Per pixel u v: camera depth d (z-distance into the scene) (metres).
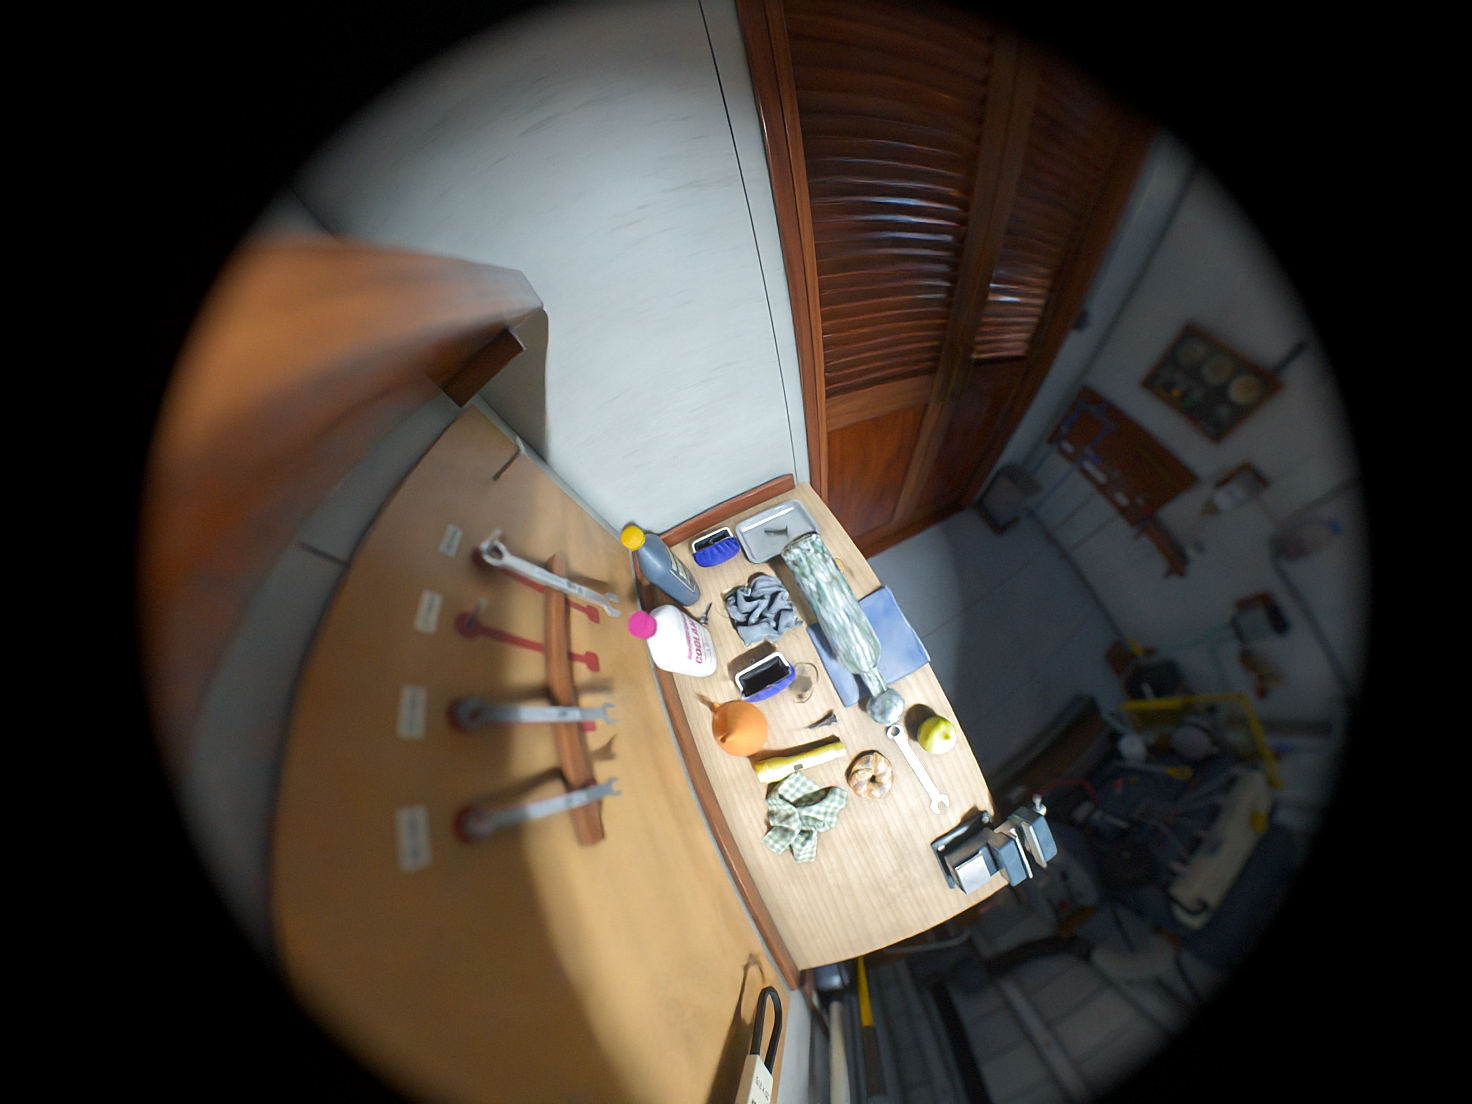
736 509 0.686
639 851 0.210
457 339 0.084
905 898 0.267
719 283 0.266
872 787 0.368
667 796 0.321
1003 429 0.907
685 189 0.134
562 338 0.249
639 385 0.374
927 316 0.433
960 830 0.294
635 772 0.294
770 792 0.415
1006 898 0.388
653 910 0.163
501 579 0.227
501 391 0.260
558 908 0.098
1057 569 1.150
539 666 0.238
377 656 0.081
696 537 0.707
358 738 0.052
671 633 0.405
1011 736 0.913
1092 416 0.645
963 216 0.194
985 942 0.356
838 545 0.604
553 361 0.270
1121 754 0.453
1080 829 0.373
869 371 0.573
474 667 0.159
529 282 0.149
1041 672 0.979
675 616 0.432
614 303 0.241
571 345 0.264
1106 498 0.751
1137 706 0.461
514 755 0.157
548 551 0.330
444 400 0.177
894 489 1.136
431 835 0.063
